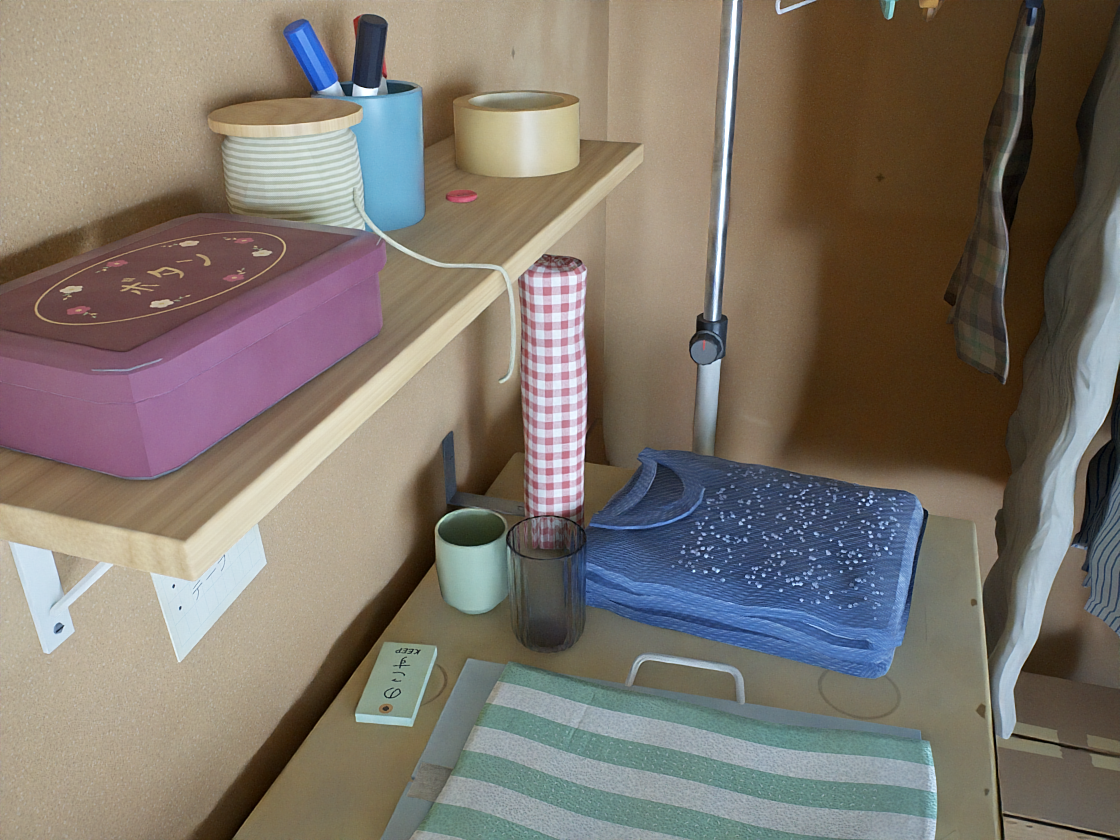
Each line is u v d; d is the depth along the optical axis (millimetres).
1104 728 1374
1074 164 1289
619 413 1666
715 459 1028
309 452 403
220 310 389
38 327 375
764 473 991
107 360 347
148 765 626
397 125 624
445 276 572
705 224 1478
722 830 665
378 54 596
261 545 716
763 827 667
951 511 1559
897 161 1356
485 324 1092
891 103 1326
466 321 545
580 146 878
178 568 340
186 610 641
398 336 493
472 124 772
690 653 837
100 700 575
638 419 1660
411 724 763
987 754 732
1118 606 1055
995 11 1240
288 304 411
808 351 1516
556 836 662
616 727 749
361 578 884
